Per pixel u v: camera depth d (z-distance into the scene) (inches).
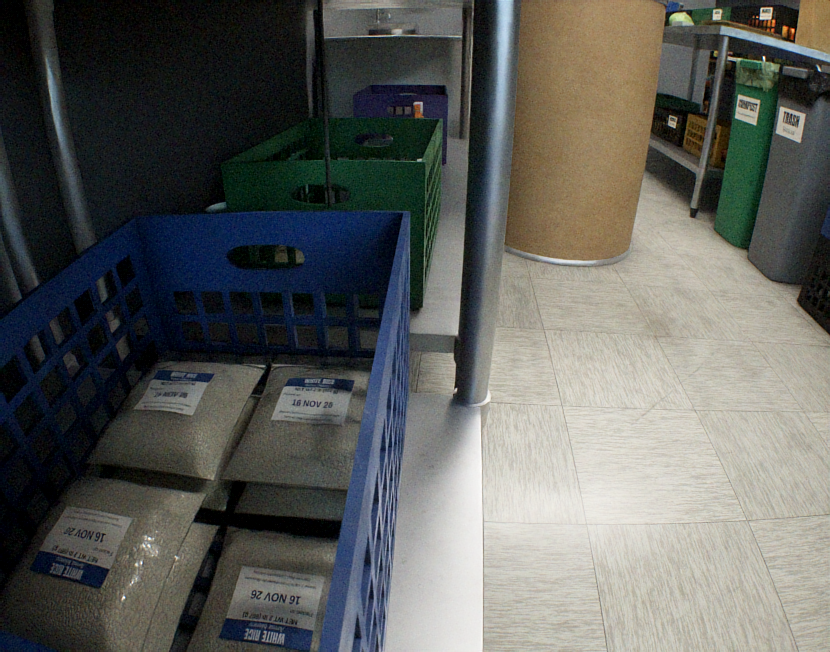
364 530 8.63
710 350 46.52
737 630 22.37
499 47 16.67
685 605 24.30
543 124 55.37
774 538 27.29
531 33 50.87
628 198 60.06
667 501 31.01
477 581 17.29
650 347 47.10
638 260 65.35
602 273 61.47
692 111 110.19
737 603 23.82
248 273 22.69
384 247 21.56
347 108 91.66
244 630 13.25
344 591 6.79
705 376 42.86
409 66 85.91
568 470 34.01
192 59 45.80
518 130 58.00
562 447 35.97
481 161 19.29
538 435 37.14
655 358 45.48
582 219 59.89
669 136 99.04
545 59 51.35
